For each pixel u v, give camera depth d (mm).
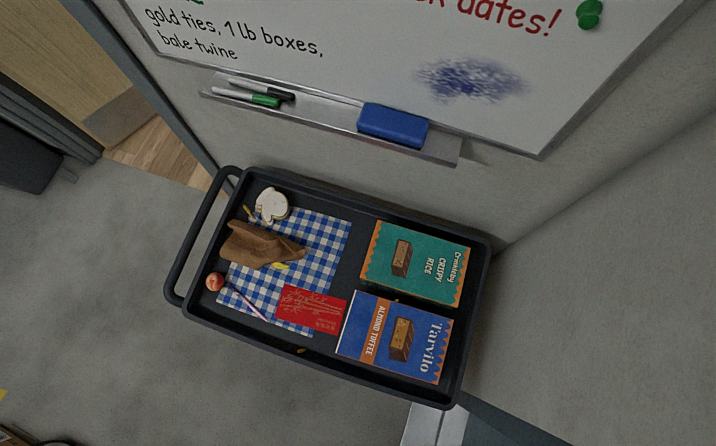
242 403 1460
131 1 507
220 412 1443
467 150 635
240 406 1455
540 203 715
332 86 567
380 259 820
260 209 938
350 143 752
